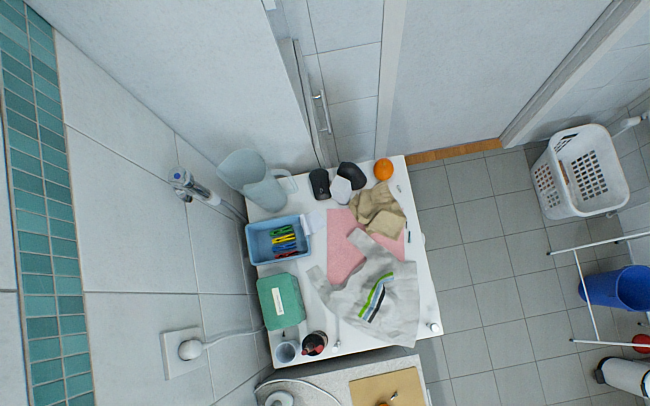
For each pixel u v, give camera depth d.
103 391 0.293
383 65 0.829
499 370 1.471
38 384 0.240
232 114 0.508
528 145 1.577
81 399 0.271
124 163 0.385
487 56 0.969
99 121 0.358
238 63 0.410
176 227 0.471
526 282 1.510
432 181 1.561
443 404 1.457
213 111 0.492
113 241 0.342
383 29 0.716
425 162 1.571
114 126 0.381
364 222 0.653
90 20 0.320
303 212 0.678
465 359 1.476
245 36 0.373
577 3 0.834
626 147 1.420
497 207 1.548
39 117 0.285
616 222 1.537
